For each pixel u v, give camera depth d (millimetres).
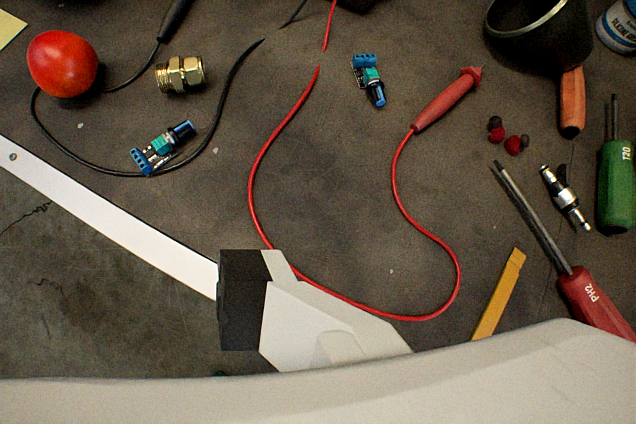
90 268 1062
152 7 273
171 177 237
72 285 1041
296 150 251
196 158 242
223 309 61
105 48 258
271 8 282
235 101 256
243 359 1051
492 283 242
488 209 256
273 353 63
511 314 238
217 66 262
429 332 229
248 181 242
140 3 273
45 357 973
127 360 1008
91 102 245
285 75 265
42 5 264
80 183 234
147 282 1074
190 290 1084
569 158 279
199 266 225
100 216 225
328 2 290
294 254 233
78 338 1003
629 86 314
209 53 264
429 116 253
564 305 244
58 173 229
